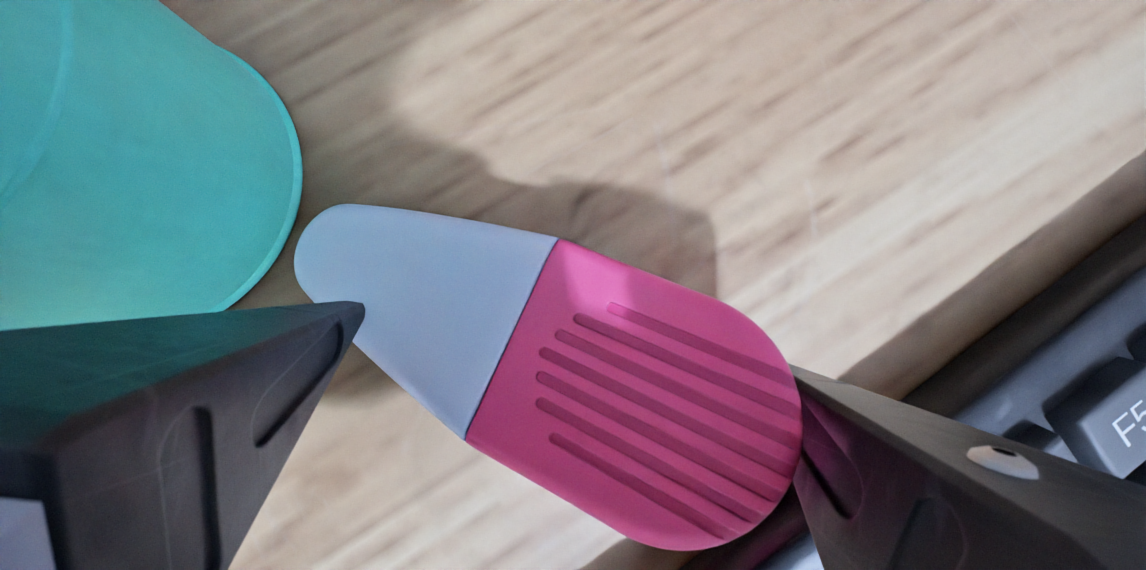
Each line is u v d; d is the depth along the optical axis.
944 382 0.122
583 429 0.081
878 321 0.131
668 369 0.079
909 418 0.069
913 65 0.140
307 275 0.112
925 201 0.136
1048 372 0.111
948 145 0.138
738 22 0.139
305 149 0.129
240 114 0.105
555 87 0.134
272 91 0.127
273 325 0.069
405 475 0.121
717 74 0.137
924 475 0.054
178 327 0.062
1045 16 0.144
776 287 0.131
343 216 0.113
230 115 0.101
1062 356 0.112
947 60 0.141
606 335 0.084
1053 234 0.136
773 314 0.130
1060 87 0.142
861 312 0.131
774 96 0.137
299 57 0.132
